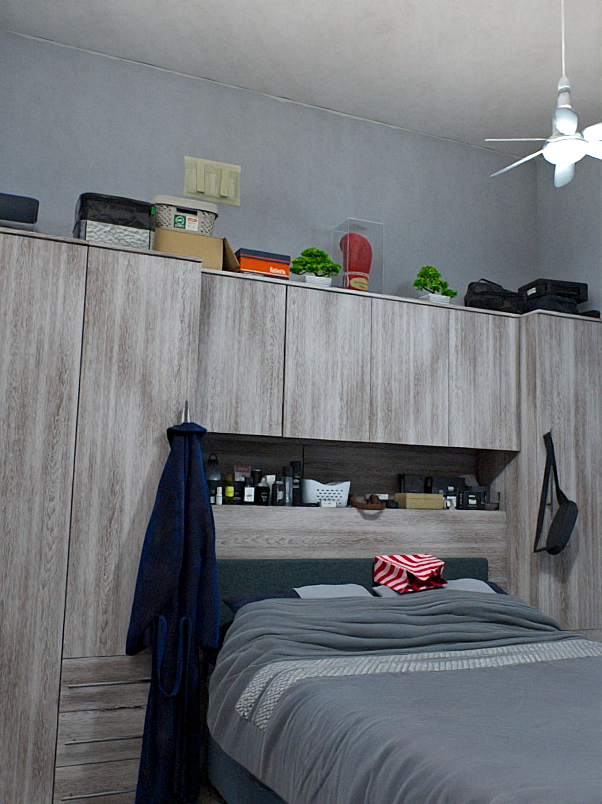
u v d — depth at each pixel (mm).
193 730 2680
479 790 1424
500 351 3707
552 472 3543
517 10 3097
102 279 2845
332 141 3916
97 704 2679
